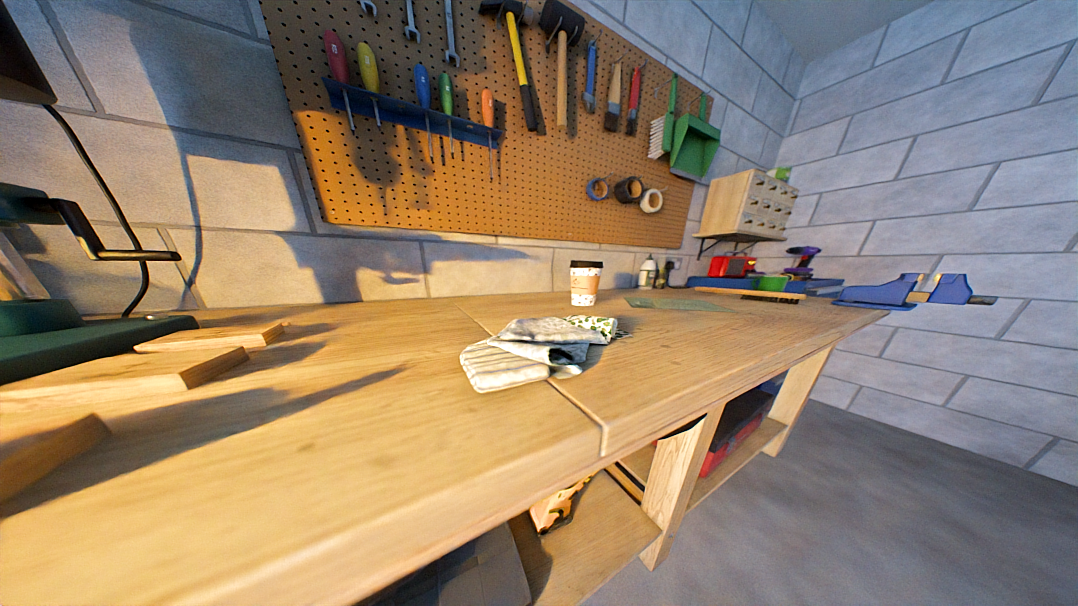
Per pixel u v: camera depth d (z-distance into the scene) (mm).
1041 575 610
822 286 1043
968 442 1024
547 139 711
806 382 862
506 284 826
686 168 957
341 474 115
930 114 983
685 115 840
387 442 136
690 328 399
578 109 727
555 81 671
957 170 954
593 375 223
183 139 430
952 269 995
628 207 945
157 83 401
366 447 133
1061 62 784
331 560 89
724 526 718
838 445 1052
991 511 771
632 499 649
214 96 431
